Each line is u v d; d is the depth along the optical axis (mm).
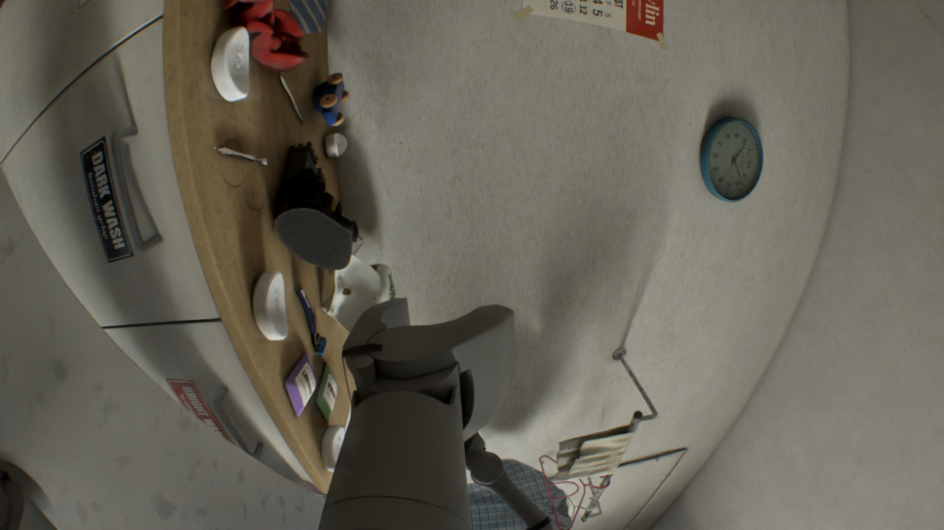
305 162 452
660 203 847
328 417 588
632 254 928
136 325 338
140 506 168
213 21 198
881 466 566
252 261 375
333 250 514
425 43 590
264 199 398
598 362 1146
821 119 674
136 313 324
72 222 228
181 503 227
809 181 812
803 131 709
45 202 191
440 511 108
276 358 429
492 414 242
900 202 508
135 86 178
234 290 333
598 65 640
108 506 130
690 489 1933
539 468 1492
